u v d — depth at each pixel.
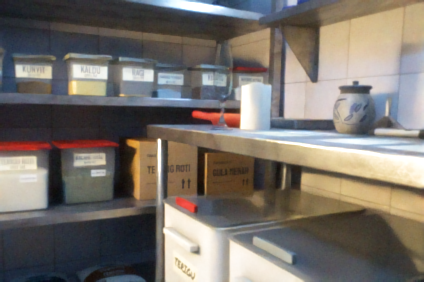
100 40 1.737
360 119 0.937
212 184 1.620
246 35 1.869
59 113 1.691
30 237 1.691
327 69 1.424
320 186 1.475
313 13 1.247
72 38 1.683
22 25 1.590
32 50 1.617
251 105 1.074
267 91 1.076
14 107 1.609
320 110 1.462
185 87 1.947
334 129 1.216
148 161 1.487
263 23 1.417
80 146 1.379
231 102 1.520
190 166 1.564
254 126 1.077
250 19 1.521
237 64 1.946
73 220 1.293
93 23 1.644
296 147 0.661
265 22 1.406
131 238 1.902
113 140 1.811
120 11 1.434
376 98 1.246
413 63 1.132
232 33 1.796
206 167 1.599
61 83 1.682
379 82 1.234
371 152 0.530
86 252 1.809
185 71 1.938
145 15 1.487
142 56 1.833
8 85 1.591
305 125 1.183
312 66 1.476
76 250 1.787
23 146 1.264
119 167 1.742
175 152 1.530
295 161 0.665
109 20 1.582
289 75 1.608
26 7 1.402
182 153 1.543
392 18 1.186
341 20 1.333
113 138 1.810
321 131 1.063
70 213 1.288
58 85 1.677
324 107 1.443
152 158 1.492
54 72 1.664
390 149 0.553
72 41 1.684
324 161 0.606
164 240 1.321
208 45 1.981
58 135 1.699
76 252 1.788
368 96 0.946
